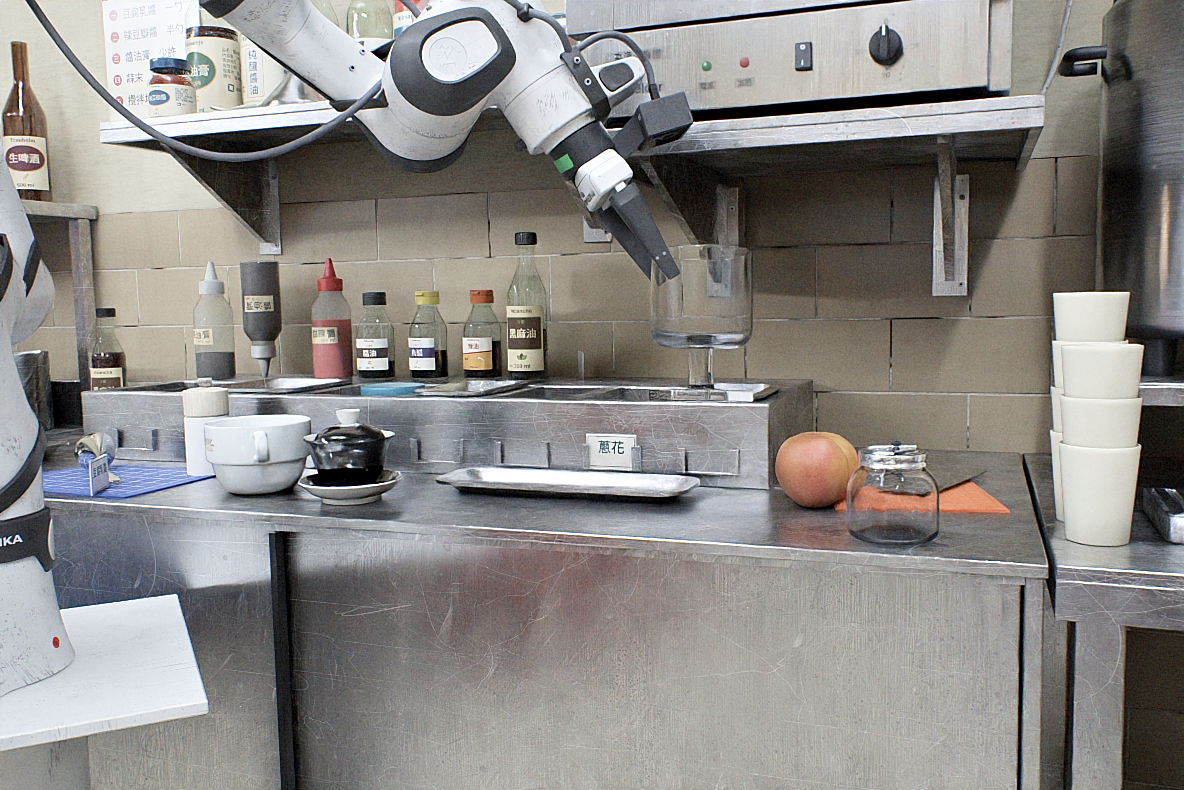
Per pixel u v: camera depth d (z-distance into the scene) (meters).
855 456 1.061
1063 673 1.338
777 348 1.486
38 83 1.918
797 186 1.456
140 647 0.967
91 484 1.195
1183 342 1.308
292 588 1.124
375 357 1.561
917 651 0.898
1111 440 0.869
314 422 1.361
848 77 1.029
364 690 1.104
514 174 1.604
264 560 1.111
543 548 0.990
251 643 1.128
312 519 1.073
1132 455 0.871
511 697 1.043
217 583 1.137
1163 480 1.169
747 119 1.065
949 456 1.362
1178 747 1.355
